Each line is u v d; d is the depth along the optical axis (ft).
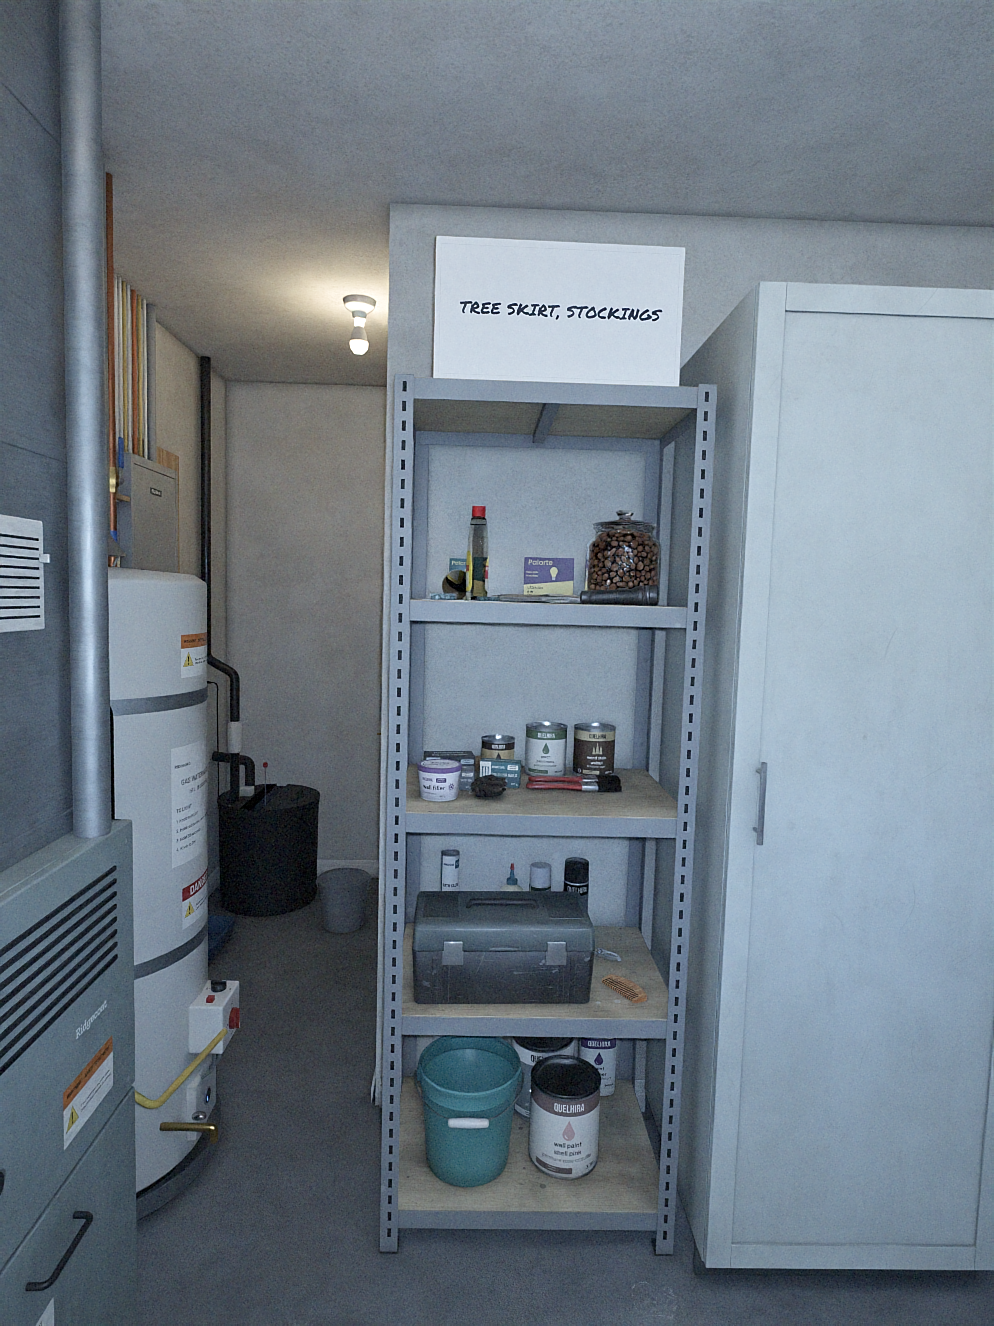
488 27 4.281
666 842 6.308
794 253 6.338
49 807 3.847
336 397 11.778
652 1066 6.582
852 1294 5.123
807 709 4.743
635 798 5.609
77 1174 3.809
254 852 10.678
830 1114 4.968
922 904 4.863
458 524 6.465
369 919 10.789
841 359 4.570
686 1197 5.475
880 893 4.851
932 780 4.797
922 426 4.613
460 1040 6.139
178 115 5.159
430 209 6.249
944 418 4.612
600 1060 6.558
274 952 9.726
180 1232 5.463
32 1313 3.441
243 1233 5.470
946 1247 5.044
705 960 5.180
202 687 6.004
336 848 12.367
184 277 7.851
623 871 6.746
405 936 6.404
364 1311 4.903
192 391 10.375
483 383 4.863
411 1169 5.695
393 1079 5.226
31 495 3.622
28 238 3.545
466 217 6.260
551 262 4.895
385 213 6.410
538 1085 5.757
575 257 4.898
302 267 7.527
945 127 5.054
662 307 4.945
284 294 8.227
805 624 4.698
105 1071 4.072
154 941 5.599
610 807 5.347
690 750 5.079
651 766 6.673
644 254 4.913
